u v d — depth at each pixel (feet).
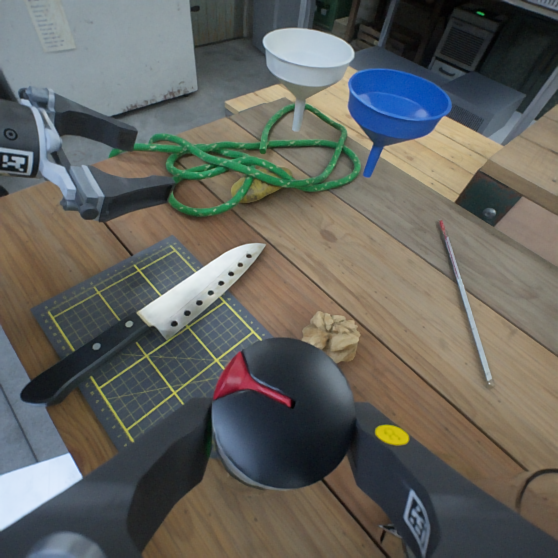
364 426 0.409
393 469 0.361
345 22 8.905
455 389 1.109
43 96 0.941
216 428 0.400
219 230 1.421
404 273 1.384
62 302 1.140
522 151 1.665
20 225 1.328
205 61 8.236
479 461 0.985
